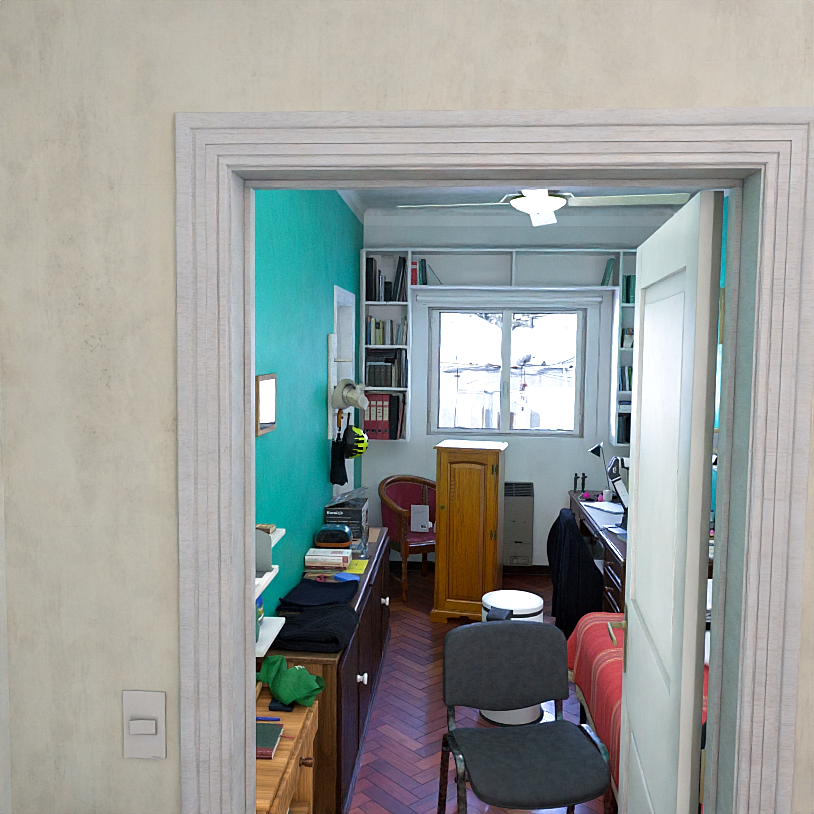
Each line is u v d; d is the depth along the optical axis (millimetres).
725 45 1225
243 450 1398
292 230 3679
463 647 2953
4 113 1314
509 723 3883
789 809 1289
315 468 4390
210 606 1342
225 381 1312
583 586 4914
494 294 6331
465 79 1257
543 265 6312
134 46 1291
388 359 6442
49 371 1341
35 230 1325
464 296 6320
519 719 3882
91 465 1348
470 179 1343
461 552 5292
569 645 3983
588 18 1237
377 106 1270
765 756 1289
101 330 1329
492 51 1251
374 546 4582
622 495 4891
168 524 1346
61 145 1311
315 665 2952
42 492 1358
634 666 2072
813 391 1254
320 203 4403
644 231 6241
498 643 2990
